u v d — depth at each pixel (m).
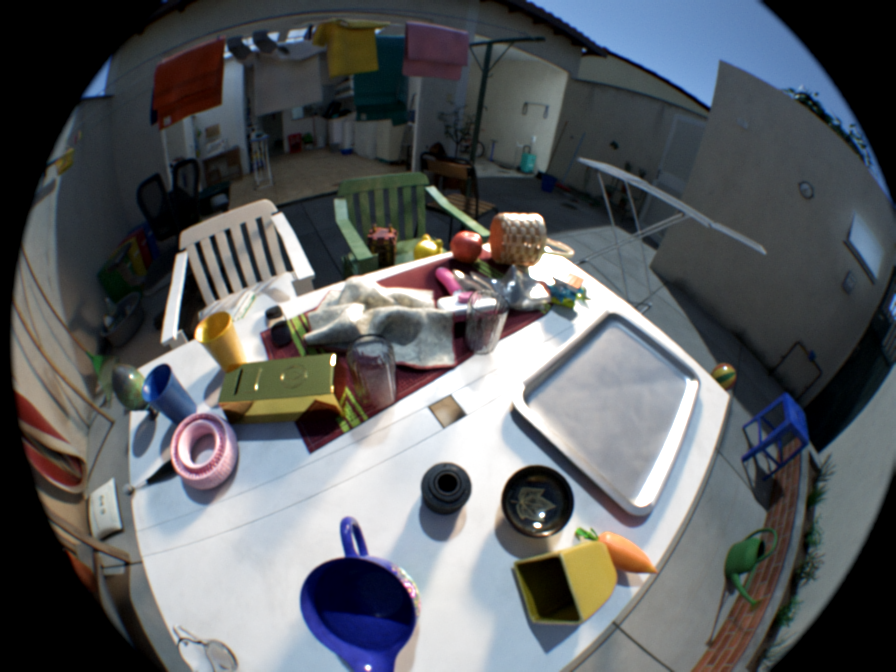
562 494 0.309
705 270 2.131
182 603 0.103
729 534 0.742
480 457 0.363
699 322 2.062
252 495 0.266
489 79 4.872
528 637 0.191
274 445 0.324
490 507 0.314
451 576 0.247
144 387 0.234
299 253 0.781
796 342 1.331
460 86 2.863
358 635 0.152
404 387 0.426
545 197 3.926
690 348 1.753
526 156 4.910
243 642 0.110
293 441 0.335
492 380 0.460
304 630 0.160
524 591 0.227
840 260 0.671
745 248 1.660
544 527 0.281
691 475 0.348
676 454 0.357
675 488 0.334
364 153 4.858
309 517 0.268
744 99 0.886
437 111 3.009
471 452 0.367
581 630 0.192
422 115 2.949
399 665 0.153
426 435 0.377
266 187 3.440
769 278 1.518
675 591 0.606
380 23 0.844
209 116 2.737
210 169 3.561
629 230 3.573
